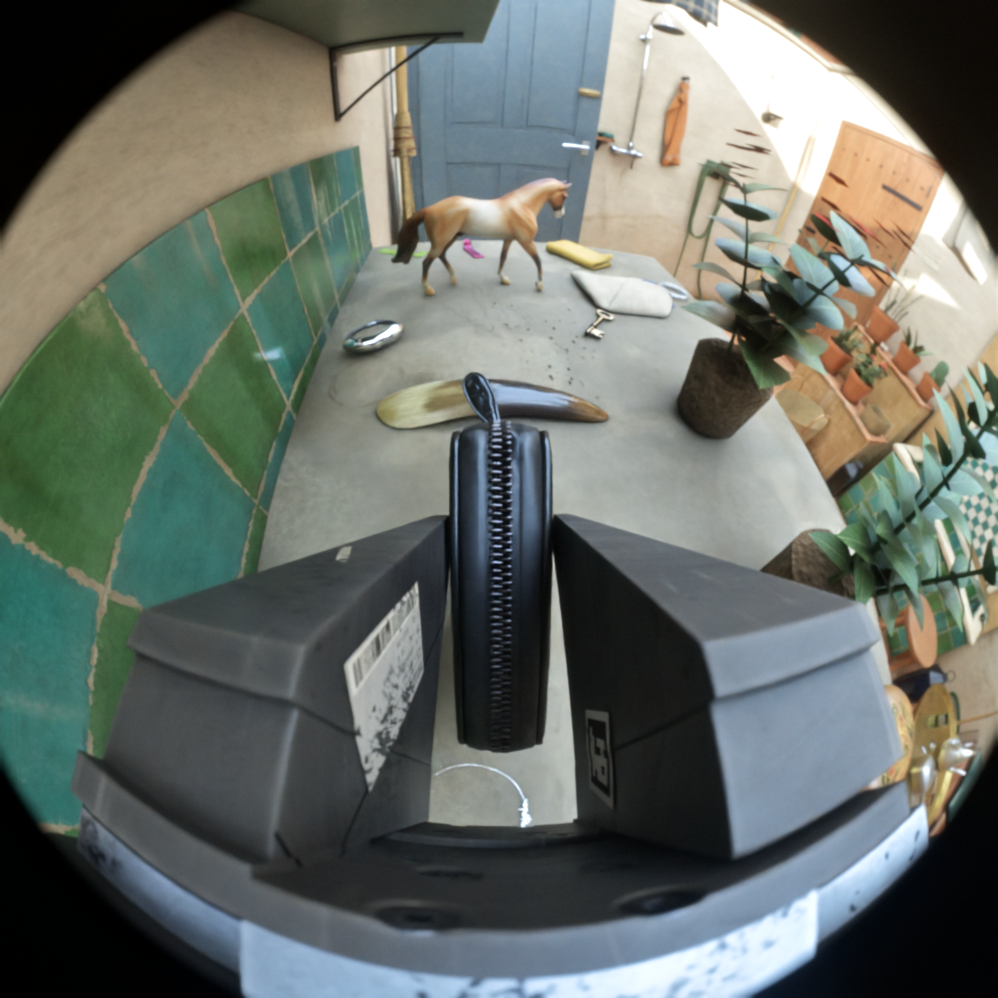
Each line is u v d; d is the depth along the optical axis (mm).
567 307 403
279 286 229
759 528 247
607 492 259
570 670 80
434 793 152
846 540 108
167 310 113
